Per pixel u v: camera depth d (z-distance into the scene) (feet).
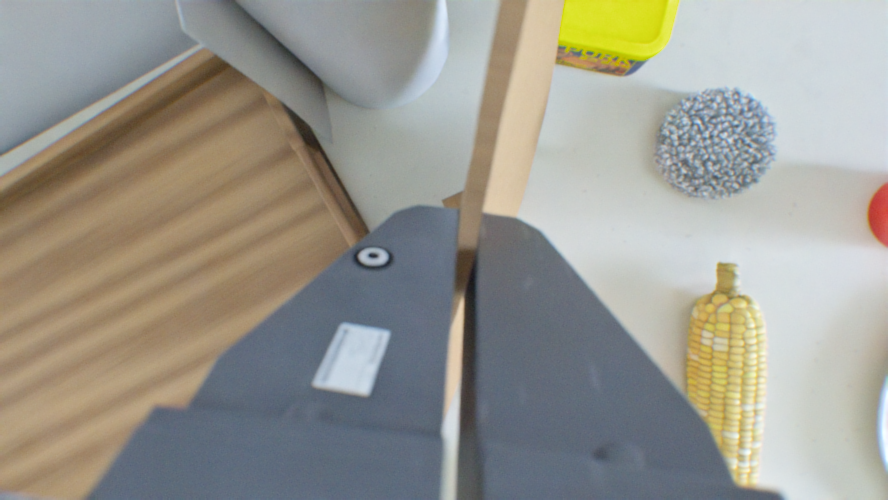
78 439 1.337
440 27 1.060
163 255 1.303
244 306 1.288
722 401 1.082
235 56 0.706
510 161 0.751
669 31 1.050
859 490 1.193
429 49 1.058
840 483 1.196
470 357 0.293
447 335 0.270
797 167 1.187
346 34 0.791
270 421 0.188
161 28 1.279
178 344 1.306
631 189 1.221
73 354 1.332
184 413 0.188
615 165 1.223
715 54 1.197
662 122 1.161
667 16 1.049
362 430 0.189
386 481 0.172
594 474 0.183
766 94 1.189
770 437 1.208
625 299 1.229
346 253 0.330
